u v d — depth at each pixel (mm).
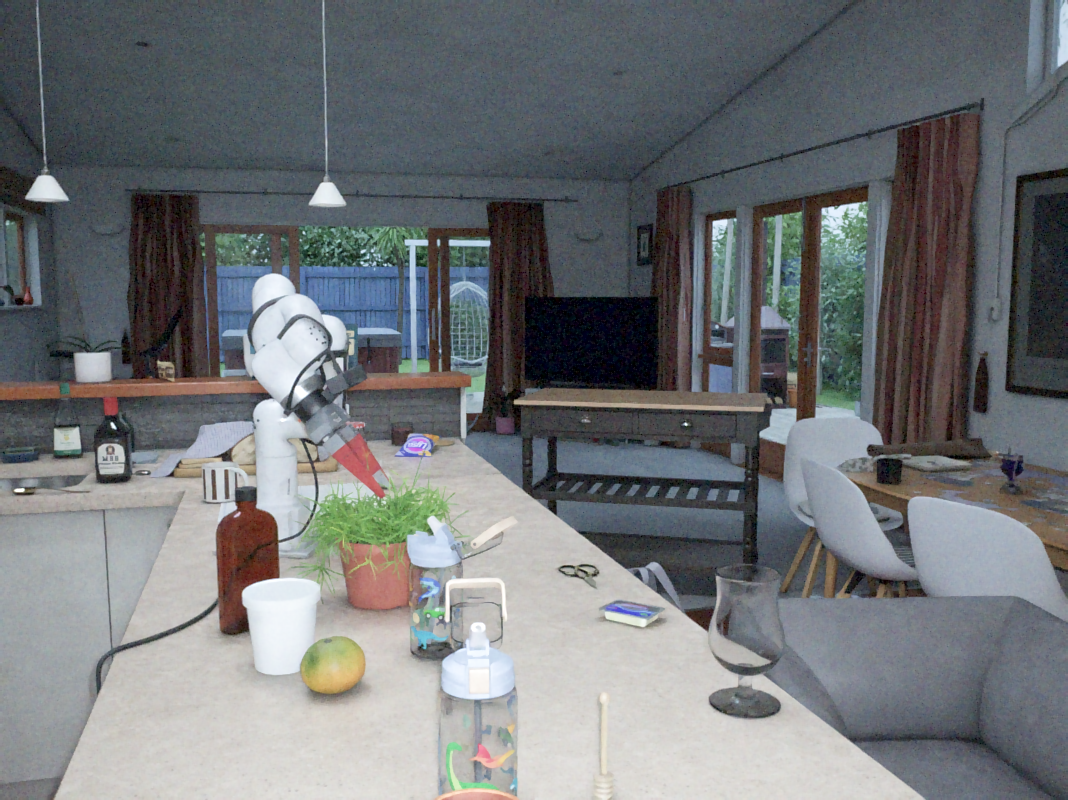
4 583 2340
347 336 1769
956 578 2665
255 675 1231
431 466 2736
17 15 5632
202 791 941
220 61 6435
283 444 1832
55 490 2403
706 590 4457
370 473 1496
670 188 8833
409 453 2911
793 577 4366
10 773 2393
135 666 1260
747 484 4117
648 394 4560
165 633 1370
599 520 5847
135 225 8498
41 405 2912
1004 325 4853
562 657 1292
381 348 10972
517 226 9426
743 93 7427
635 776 971
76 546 2375
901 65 5570
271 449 1823
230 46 6211
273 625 1219
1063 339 4470
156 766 991
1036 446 4672
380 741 1049
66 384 2853
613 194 9770
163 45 6144
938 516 2658
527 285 9494
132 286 8545
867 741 1945
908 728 1939
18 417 2899
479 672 841
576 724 1090
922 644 1974
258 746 1037
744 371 7669
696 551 4520
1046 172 4514
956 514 2599
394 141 8248
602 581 1635
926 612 2033
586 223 9728
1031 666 1836
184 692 1178
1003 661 1916
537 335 9410
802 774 973
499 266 9450
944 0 5195
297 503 1862
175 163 8545
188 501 2274
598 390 4754
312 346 1467
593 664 1268
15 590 2349
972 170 4928
